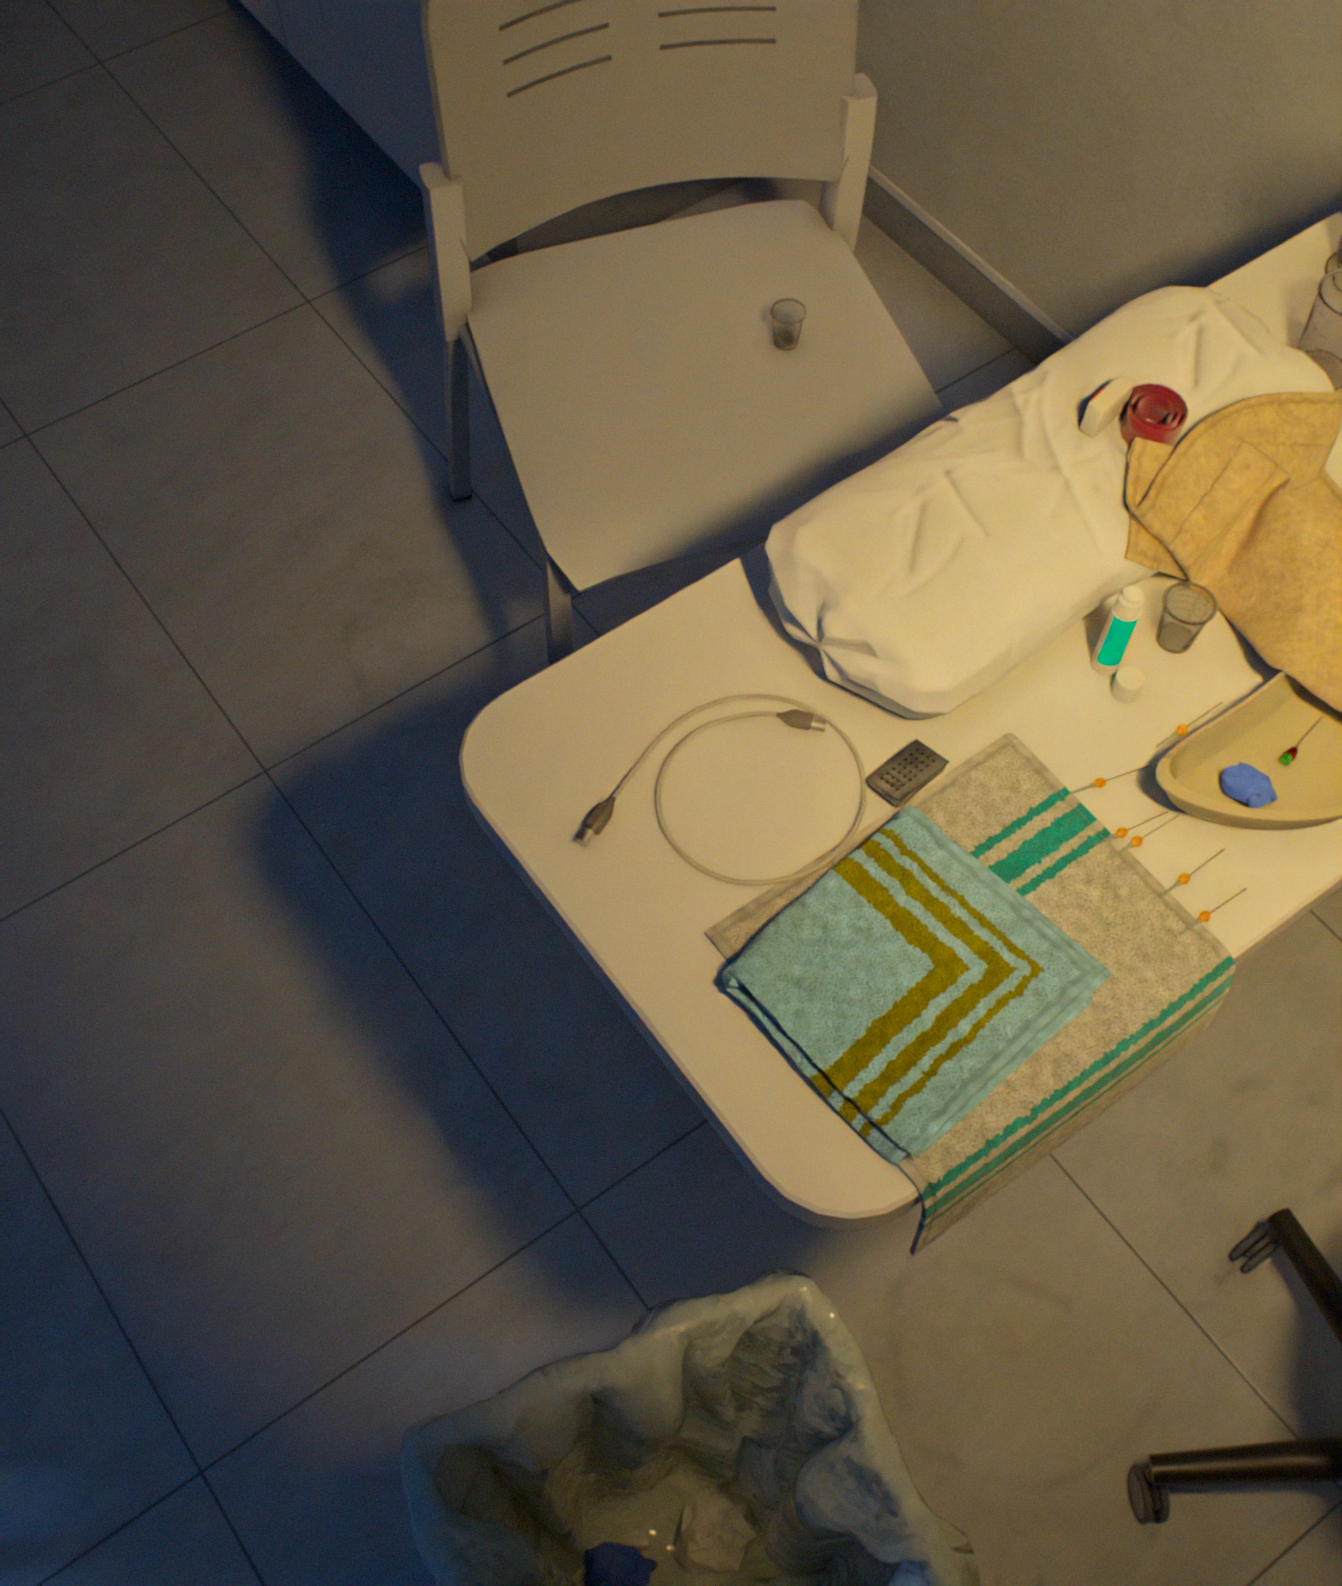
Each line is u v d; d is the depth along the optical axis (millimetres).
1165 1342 1743
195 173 2643
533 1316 1754
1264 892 1149
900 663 1163
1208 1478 1580
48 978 1946
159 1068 1890
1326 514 1202
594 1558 1594
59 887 2005
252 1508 1659
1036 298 2377
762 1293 1307
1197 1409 1709
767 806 1182
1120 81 2042
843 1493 1279
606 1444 1419
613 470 1751
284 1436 1693
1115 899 1141
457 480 2250
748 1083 1078
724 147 1848
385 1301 1761
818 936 1108
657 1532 1636
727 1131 1068
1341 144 1828
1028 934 1109
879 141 2489
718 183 2608
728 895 1147
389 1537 1646
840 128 1823
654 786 1190
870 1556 1382
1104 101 2080
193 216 2593
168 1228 1799
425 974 1950
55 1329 1745
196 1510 1658
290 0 2516
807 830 1172
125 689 2149
